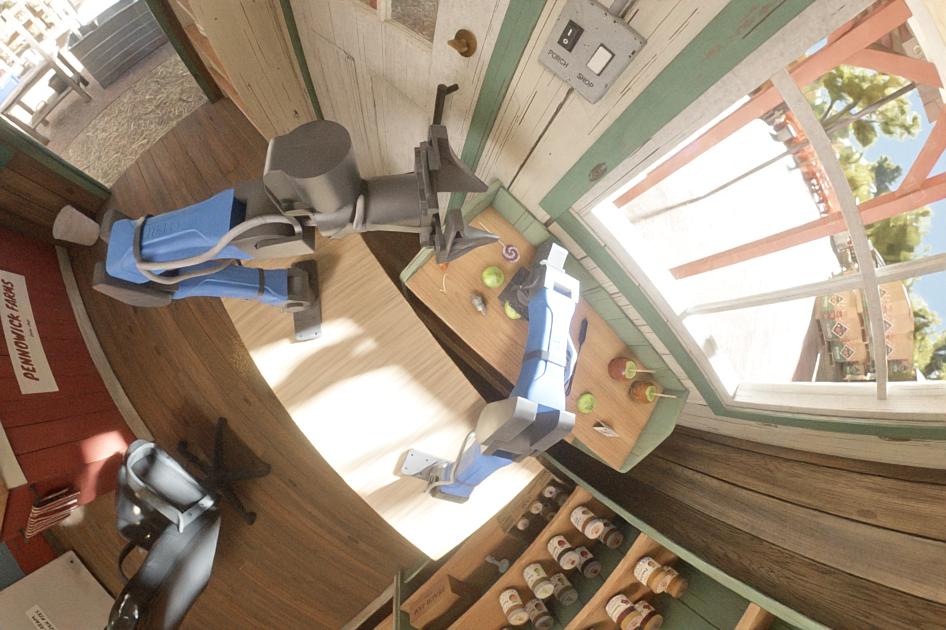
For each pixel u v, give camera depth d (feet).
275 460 3.311
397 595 2.912
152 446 1.619
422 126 2.269
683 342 2.014
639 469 3.112
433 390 1.976
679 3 0.539
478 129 1.794
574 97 1.169
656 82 0.838
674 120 0.947
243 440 3.192
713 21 0.507
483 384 4.665
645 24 0.681
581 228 1.902
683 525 2.004
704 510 1.954
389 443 1.794
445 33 1.293
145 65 3.028
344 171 0.529
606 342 2.529
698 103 0.812
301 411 1.642
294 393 1.652
